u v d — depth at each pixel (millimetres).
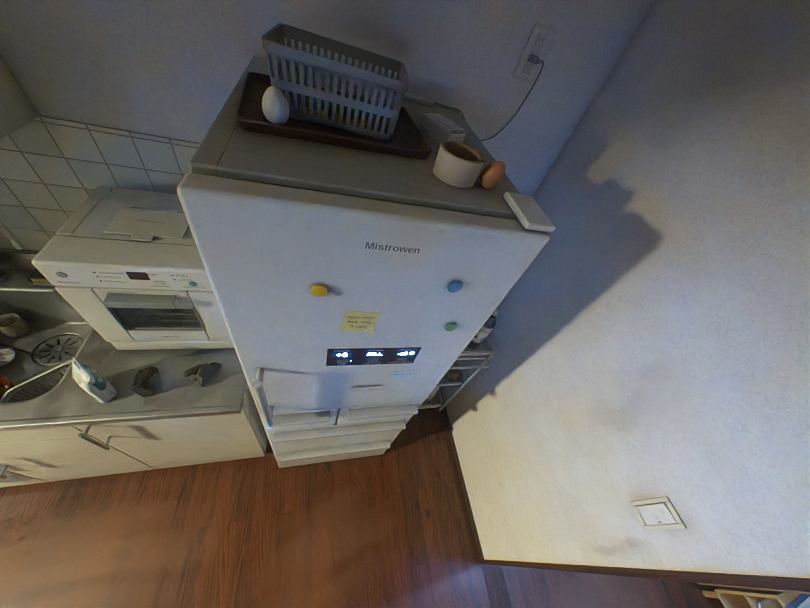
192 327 989
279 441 1112
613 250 926
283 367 744
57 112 795
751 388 626
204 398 996
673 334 765
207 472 1538
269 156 456
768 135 612
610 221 938
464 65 869
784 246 587
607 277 942
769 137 610
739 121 655
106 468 1296
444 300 635
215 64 773
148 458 1287
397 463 1807
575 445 1041
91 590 1199
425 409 2080
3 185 904
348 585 1405
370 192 472
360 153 547
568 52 888
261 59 743
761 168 620
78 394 911
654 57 826
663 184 796
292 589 1348
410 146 616
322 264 494
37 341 1136
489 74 898
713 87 700
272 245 447
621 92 914
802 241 565
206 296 874
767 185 611
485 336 1404
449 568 1546
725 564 658
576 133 1071
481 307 682
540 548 1185
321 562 1432
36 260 697
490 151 1091
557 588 1613
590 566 968
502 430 1443
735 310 653
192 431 1131
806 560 551
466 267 563
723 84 683
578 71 933
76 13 666
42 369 1082
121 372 980
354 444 1474
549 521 1144
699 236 718
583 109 1029
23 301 1102
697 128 727
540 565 1177
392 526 1598
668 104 790
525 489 1277
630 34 879
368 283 551
